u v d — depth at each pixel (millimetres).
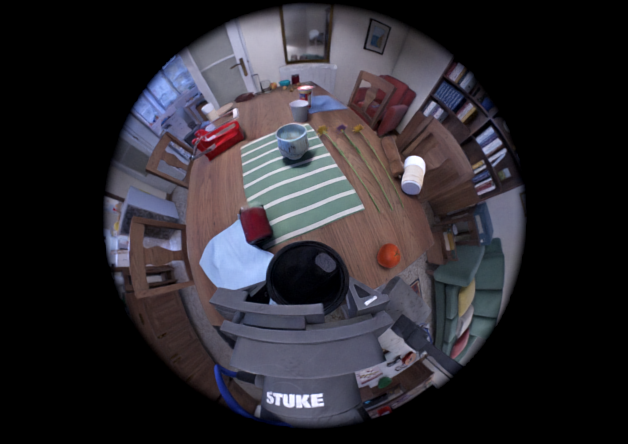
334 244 274
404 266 258
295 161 329
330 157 333
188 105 908
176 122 1057
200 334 617
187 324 517
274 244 268
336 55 548
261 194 300
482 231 382
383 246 242
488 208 385
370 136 374
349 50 473
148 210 497
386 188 315
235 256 259
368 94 550
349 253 269
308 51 471
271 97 472
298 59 550
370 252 269
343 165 330
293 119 392
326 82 874
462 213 724
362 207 295
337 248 272
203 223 278
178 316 471
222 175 321
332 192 304
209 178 320
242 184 311
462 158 229
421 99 666
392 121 965
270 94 489
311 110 409
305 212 290
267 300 91
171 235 957
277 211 290
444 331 436
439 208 961
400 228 285
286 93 483
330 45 412
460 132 452
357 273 257
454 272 530
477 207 476
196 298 781
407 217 294
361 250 271
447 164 683
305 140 264
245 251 263
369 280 252
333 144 332
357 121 399
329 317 836
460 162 246
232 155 343
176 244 933
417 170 254
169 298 491
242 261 256
